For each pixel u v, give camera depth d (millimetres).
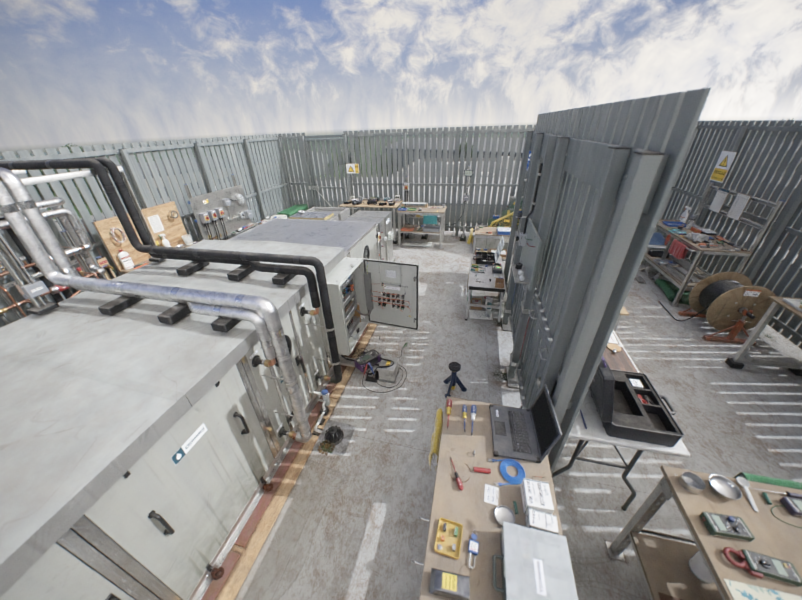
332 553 1819
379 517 1982
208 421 1574
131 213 2414
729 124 4296
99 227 3481
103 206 3688
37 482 1017
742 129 3958
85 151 3457
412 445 2425
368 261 3074
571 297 1457
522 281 2365
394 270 3025
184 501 1471
